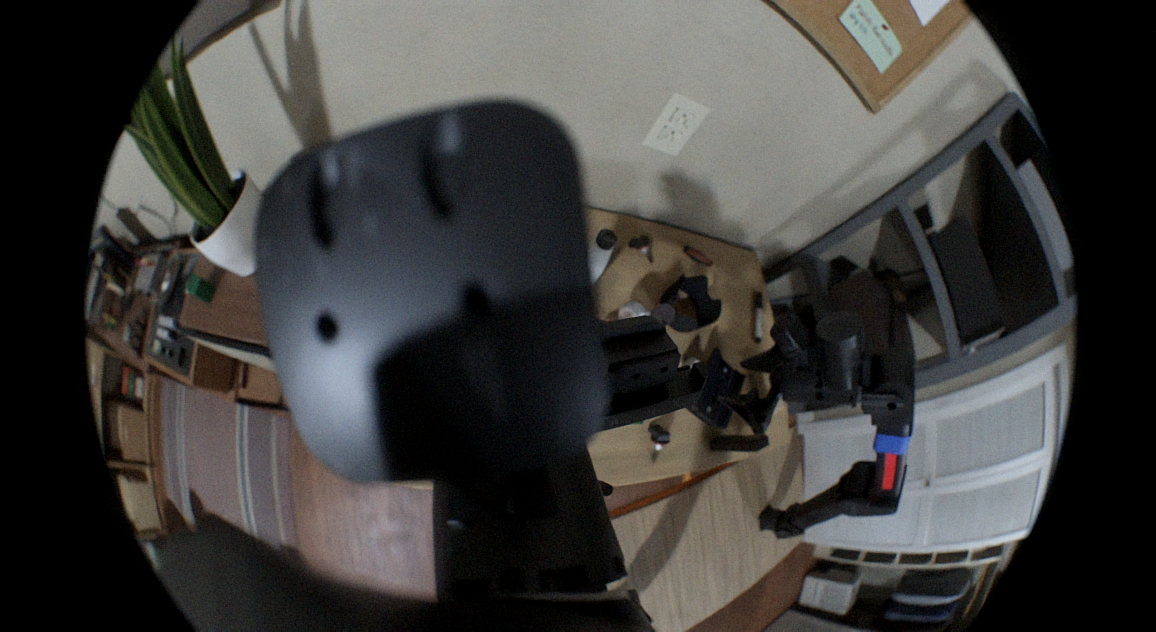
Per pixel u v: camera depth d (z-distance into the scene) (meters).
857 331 0.209
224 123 0.143
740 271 0.653
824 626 0.679
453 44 0.236
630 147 0.435
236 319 0.239
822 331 0.249
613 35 0.246
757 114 0.333
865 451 1.096
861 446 1.136
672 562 0.449
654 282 0.549
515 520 0.055
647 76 0.304
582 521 0.061
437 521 0.059
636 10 0.208
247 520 0.469
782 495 0.580
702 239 0.642
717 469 0.574
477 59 0.266
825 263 0.706
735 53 0.242
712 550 0.479
